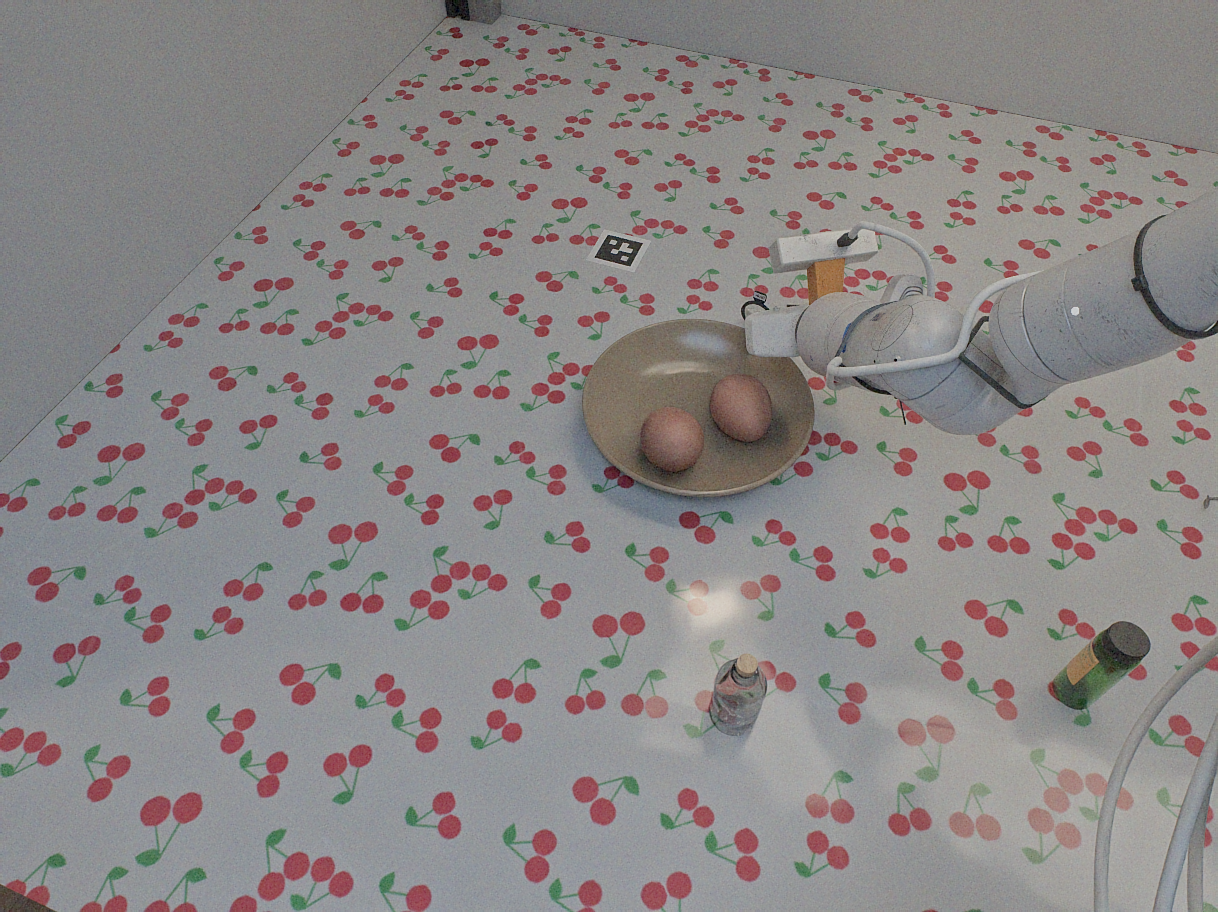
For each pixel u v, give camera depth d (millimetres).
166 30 901
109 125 869
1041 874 638
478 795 670
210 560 795
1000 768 684
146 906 623
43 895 627
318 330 973
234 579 783
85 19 812
